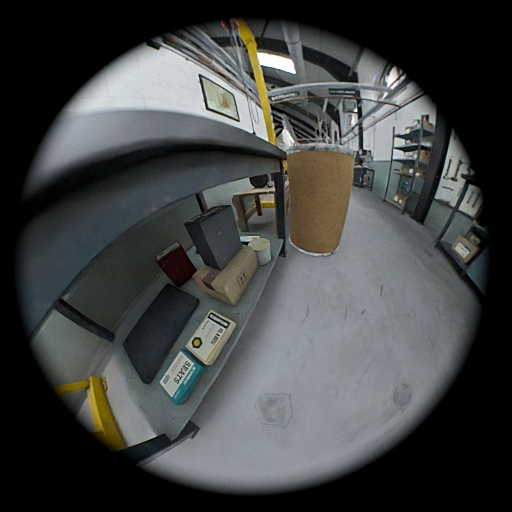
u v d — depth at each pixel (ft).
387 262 1.649
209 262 1.284
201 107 1.586
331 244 2.107
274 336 1.342
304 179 1.565
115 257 1.280
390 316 0.920
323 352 1.009
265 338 1.343
